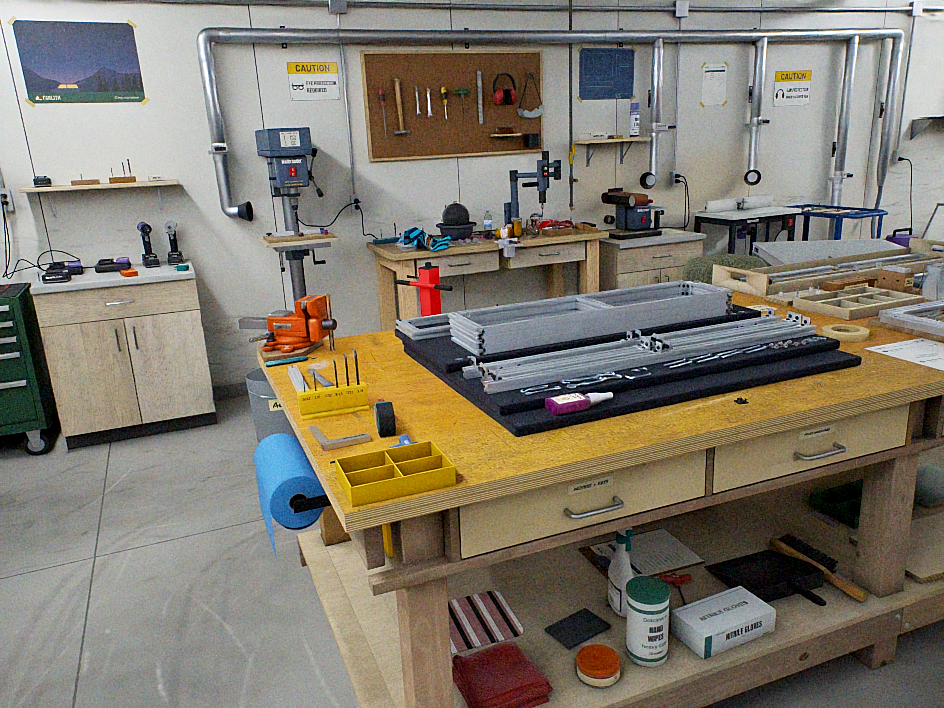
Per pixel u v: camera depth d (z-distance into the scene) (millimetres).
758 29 5520
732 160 5820
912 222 6710
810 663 2017
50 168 4121
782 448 1785
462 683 1813
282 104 4484
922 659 2231
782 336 2099
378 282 4908
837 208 5621
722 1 5446
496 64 4895
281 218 4639
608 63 5222
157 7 4129
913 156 6519
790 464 1808
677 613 1981
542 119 5106
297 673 2279
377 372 2138
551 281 5365
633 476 1633
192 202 4427
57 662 2393
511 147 5074
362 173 4761
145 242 4230
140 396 4075
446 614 1579
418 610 1550
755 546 2396
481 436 1649
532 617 2095
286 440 1852
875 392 1805
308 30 4344
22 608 2685
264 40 4275
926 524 2453
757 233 6087
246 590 2712
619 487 1625
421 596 1544
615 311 2134
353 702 2152
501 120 5000
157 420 4139
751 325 2208
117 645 2456
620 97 5321
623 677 1855
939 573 2194
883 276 2780
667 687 1832
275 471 1695
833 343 2058
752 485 1778
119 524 3239
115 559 2966
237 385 4782
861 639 2075
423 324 2350
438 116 4832
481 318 2183
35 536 3179
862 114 6195
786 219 5476
